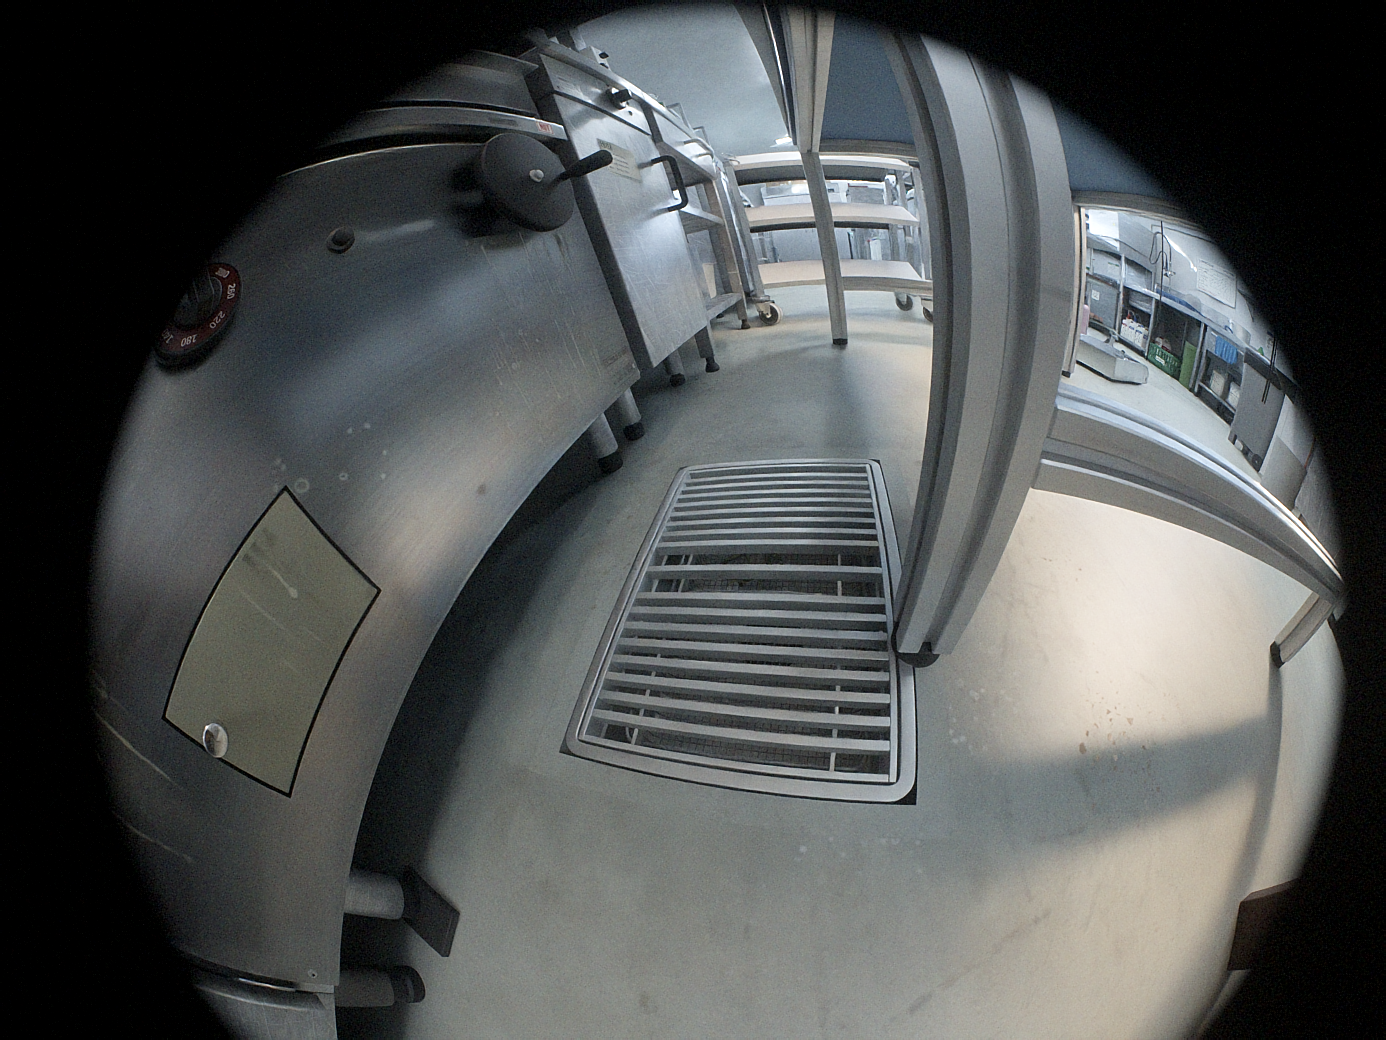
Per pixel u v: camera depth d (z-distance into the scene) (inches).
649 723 11.83
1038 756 7.97
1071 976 3.51
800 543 14.93
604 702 13.24
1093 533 11.51
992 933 5.64
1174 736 5.71
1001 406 4.16
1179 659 6.85
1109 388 21.85
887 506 15.14
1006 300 2.47
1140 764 6.09
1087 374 24.58
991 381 3.63
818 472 18.37
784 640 12.87
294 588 4.45
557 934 8.14
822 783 9.53
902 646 10.00
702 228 30.51
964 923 6.15
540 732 12.57
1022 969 4.53
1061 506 12.91
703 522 17.10
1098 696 8.03
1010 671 9.73
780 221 29.82
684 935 7.81
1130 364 19.95
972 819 7.76
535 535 20.51
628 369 17.38
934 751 9.21
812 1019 5.65
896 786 8.92
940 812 8.19
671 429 24.73
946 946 5.93
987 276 2.31
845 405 22.03
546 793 11.11
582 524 19.73
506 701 13.75
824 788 9.44
